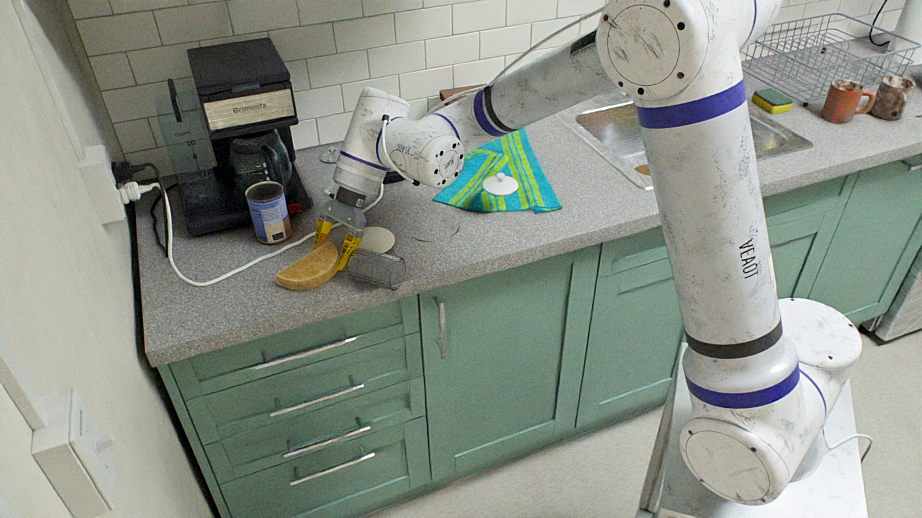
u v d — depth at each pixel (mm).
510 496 1980
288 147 1586
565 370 1795
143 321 1252
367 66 1695
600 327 1746
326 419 1547
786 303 1129
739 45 819
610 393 1965
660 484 1707
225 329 1233
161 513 1071
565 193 1582
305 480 1562
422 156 1192
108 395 941
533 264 1511
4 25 922
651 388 2025
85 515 680
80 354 858
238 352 1333
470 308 1524
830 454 1231
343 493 1734
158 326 1241
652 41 756
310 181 1632
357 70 1690
